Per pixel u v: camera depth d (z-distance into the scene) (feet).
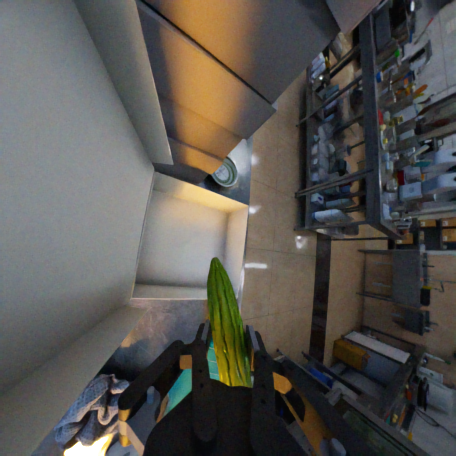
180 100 0.463
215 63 0.355
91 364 0.276
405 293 7.990
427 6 8.997
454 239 11.253
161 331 0.957
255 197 5.346
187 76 0.390
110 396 0.754
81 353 0.298
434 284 7.973
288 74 0.362
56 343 0.279
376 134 4.091
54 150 0.223
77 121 0.254
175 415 0.210
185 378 0.944
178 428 0.194
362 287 10.740
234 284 0.975
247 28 0.291
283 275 6.030
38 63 0.179
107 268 0.434
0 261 0.177
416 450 2.540
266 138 5.749
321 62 6.068
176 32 0.305
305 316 6.823
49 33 0.184
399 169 5.213
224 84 0.403
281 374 0.295
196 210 1.078
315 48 0.306
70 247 0.287
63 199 0.255
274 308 5.747
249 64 0.353
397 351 7.401
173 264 0.993
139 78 0.306
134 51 0.259
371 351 7.579
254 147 5.408
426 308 8.118
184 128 0.593
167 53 0.341
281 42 0.305
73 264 0.301
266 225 5.585
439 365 7.443
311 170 6.104
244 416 0.210
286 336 6.115
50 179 0.226
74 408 0.585
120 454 0.747
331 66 9.223
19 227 0.193
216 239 1.151
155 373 0.280
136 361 0.880
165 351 0.341
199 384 0.246
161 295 0.754
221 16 0.279
